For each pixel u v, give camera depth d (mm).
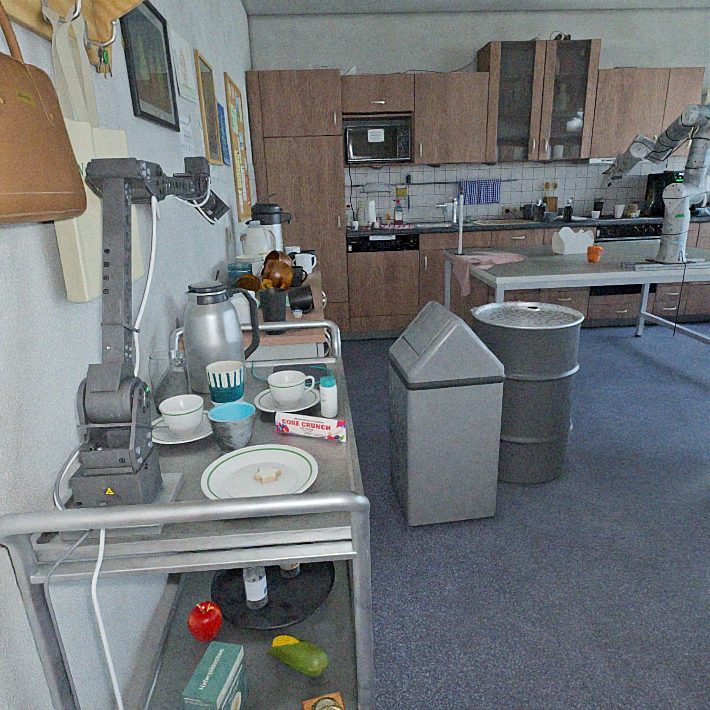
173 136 1724
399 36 4262
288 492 803
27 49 851
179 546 699
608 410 3017
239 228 3094
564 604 1662
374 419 3009
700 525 2009
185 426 987
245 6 3932
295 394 1104
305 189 4032
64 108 888
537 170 4669
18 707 733
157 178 809
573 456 2536
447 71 4370
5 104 580
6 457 736
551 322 2219
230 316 1203
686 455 2509
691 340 4215
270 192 4021
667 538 1945
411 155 4273
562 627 1577
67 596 883
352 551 696
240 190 3146
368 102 4090
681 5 4276
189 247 1858
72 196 720
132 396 777
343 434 969
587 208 4809
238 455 908
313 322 1426
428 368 1840
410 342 2007
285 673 1127
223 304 1196
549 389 2187
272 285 2209
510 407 2237
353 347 4346
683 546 1900
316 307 1921
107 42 1039
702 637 1526
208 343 1182
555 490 2267
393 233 4169
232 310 1213
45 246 873
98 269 937
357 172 4564
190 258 1863
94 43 1038
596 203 4531
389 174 4590
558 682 1406
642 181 4768
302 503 618
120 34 1282
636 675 1418
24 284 805
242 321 1615
